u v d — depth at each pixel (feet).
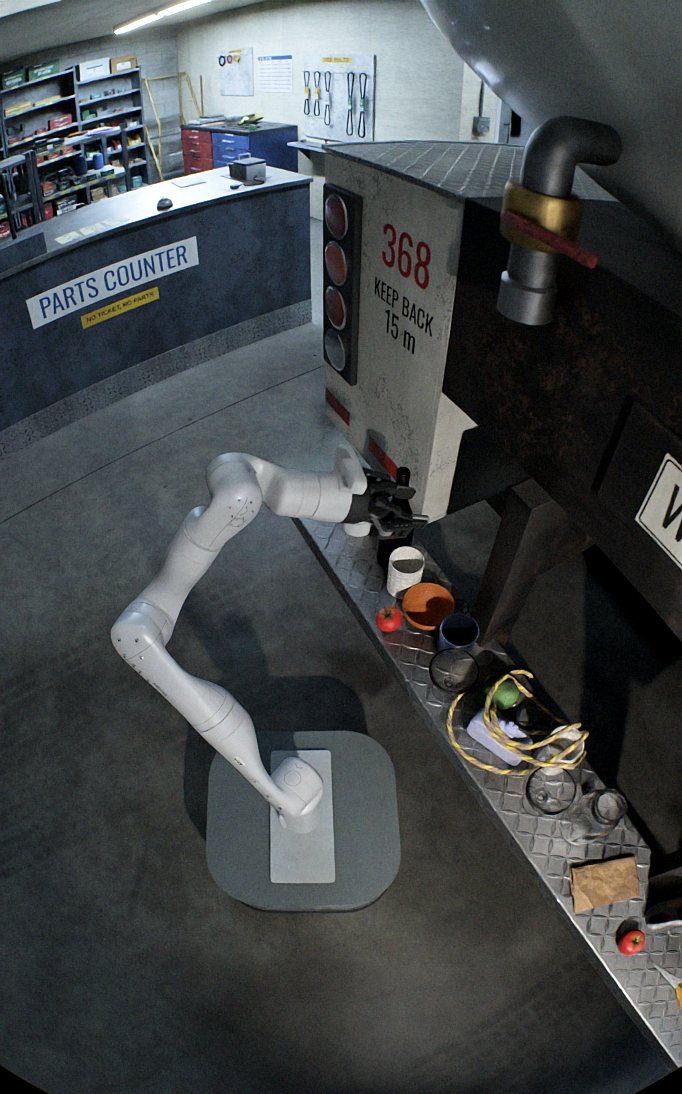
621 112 1.733
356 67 10.825
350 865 3.886
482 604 3.916
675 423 2.120
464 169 3.256
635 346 2.163
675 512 2.244
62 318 7.639
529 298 2.282
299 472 2.731
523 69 2.055
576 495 2.903
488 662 4.077
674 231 2.045
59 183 10.639
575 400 2.651
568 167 1.810
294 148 14.401
